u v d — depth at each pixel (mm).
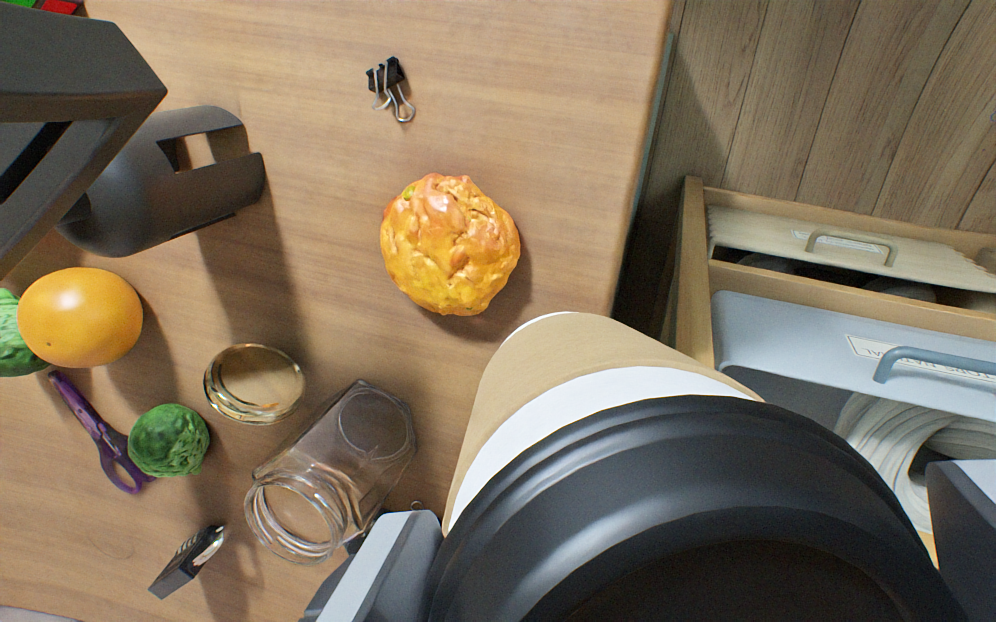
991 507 60
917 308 603
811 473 63
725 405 69
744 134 1012
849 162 983
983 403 479
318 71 336
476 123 323
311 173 363
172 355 460
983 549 61
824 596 64
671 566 61
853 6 902
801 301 633
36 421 542
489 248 319
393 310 386
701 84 1000
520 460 70
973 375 520
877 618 65
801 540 59
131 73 212
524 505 66
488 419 96
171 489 527
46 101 184
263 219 386
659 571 61
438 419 410
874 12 898
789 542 62
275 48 338
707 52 979
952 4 877
